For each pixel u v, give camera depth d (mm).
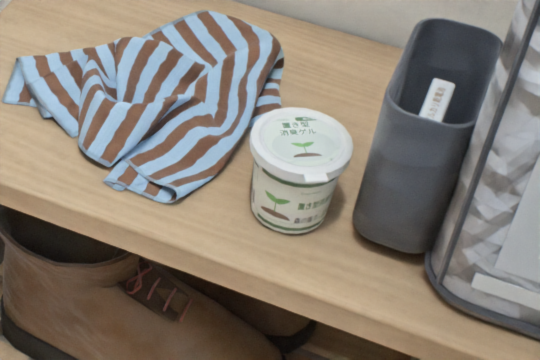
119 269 1035
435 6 1027
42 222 1121
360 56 1050
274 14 1097
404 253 862
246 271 845
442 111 821
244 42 1024
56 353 1120
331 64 1039
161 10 1095
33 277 1075
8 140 943
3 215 1088
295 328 1144
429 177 788
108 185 904
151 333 1053
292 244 864
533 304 781
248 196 903
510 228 750
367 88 1014
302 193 835
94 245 1126
